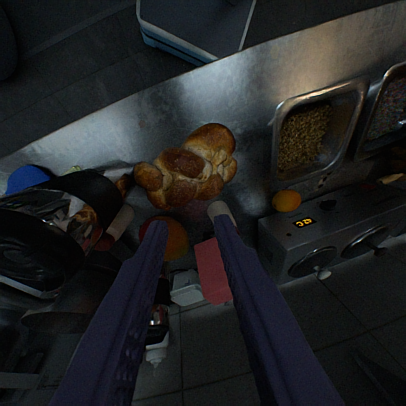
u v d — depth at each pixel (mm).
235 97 208
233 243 61
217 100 206
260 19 695
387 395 224
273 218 353
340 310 362
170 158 190
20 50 604
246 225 397
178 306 525
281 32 739
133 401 344
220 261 257
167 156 192
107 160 229
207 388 327
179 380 355
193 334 434
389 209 260
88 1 562
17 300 171
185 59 700
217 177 223
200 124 222
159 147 232
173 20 526
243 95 208
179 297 471
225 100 208
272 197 349
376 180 386
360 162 332
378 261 419
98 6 577
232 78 193
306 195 368
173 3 498
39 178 215
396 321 304
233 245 60
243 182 306
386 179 341
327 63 199
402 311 313
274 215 361
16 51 583
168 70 763
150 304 51
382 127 248
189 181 218
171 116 209
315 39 180
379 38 188
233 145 204
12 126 769
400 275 370
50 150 204
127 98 186
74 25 597
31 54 620
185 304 471
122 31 642
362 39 186
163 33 545
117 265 308
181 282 444
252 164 283
